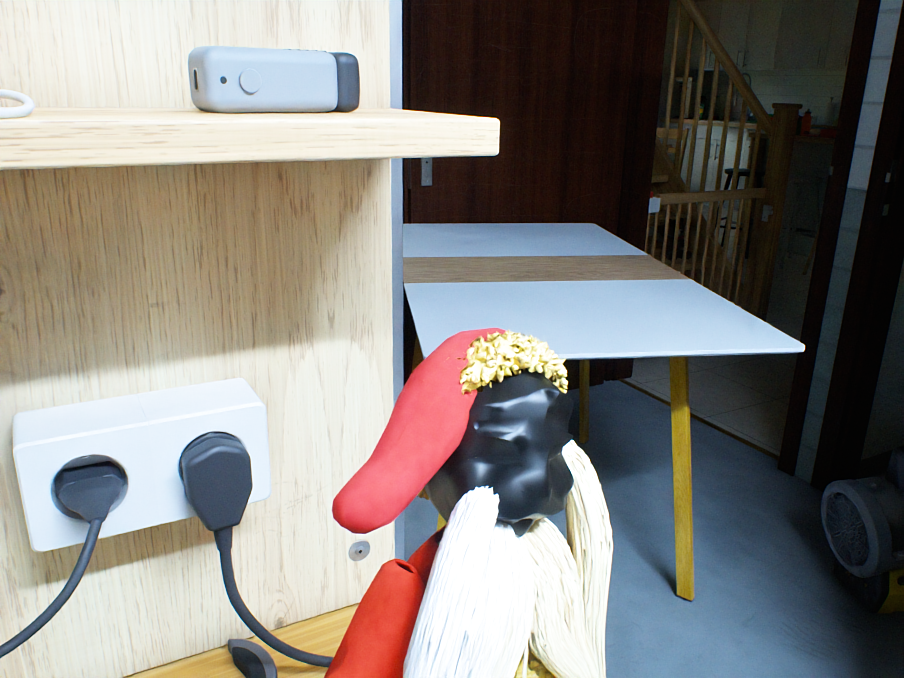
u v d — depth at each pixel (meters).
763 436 2.901
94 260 0.429
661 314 1.683
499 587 0.224
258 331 0.488
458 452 0.238
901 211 2.216
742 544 2.207
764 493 2.490
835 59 7.270
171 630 0.521
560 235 2.547
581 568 0.259
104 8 0.395
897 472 1.853
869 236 2.238
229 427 0.449
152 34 0.410
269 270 0.480
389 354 0.541
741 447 2.808
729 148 8.200
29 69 0.387
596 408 3.119
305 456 0.532
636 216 3.193
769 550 2.181
